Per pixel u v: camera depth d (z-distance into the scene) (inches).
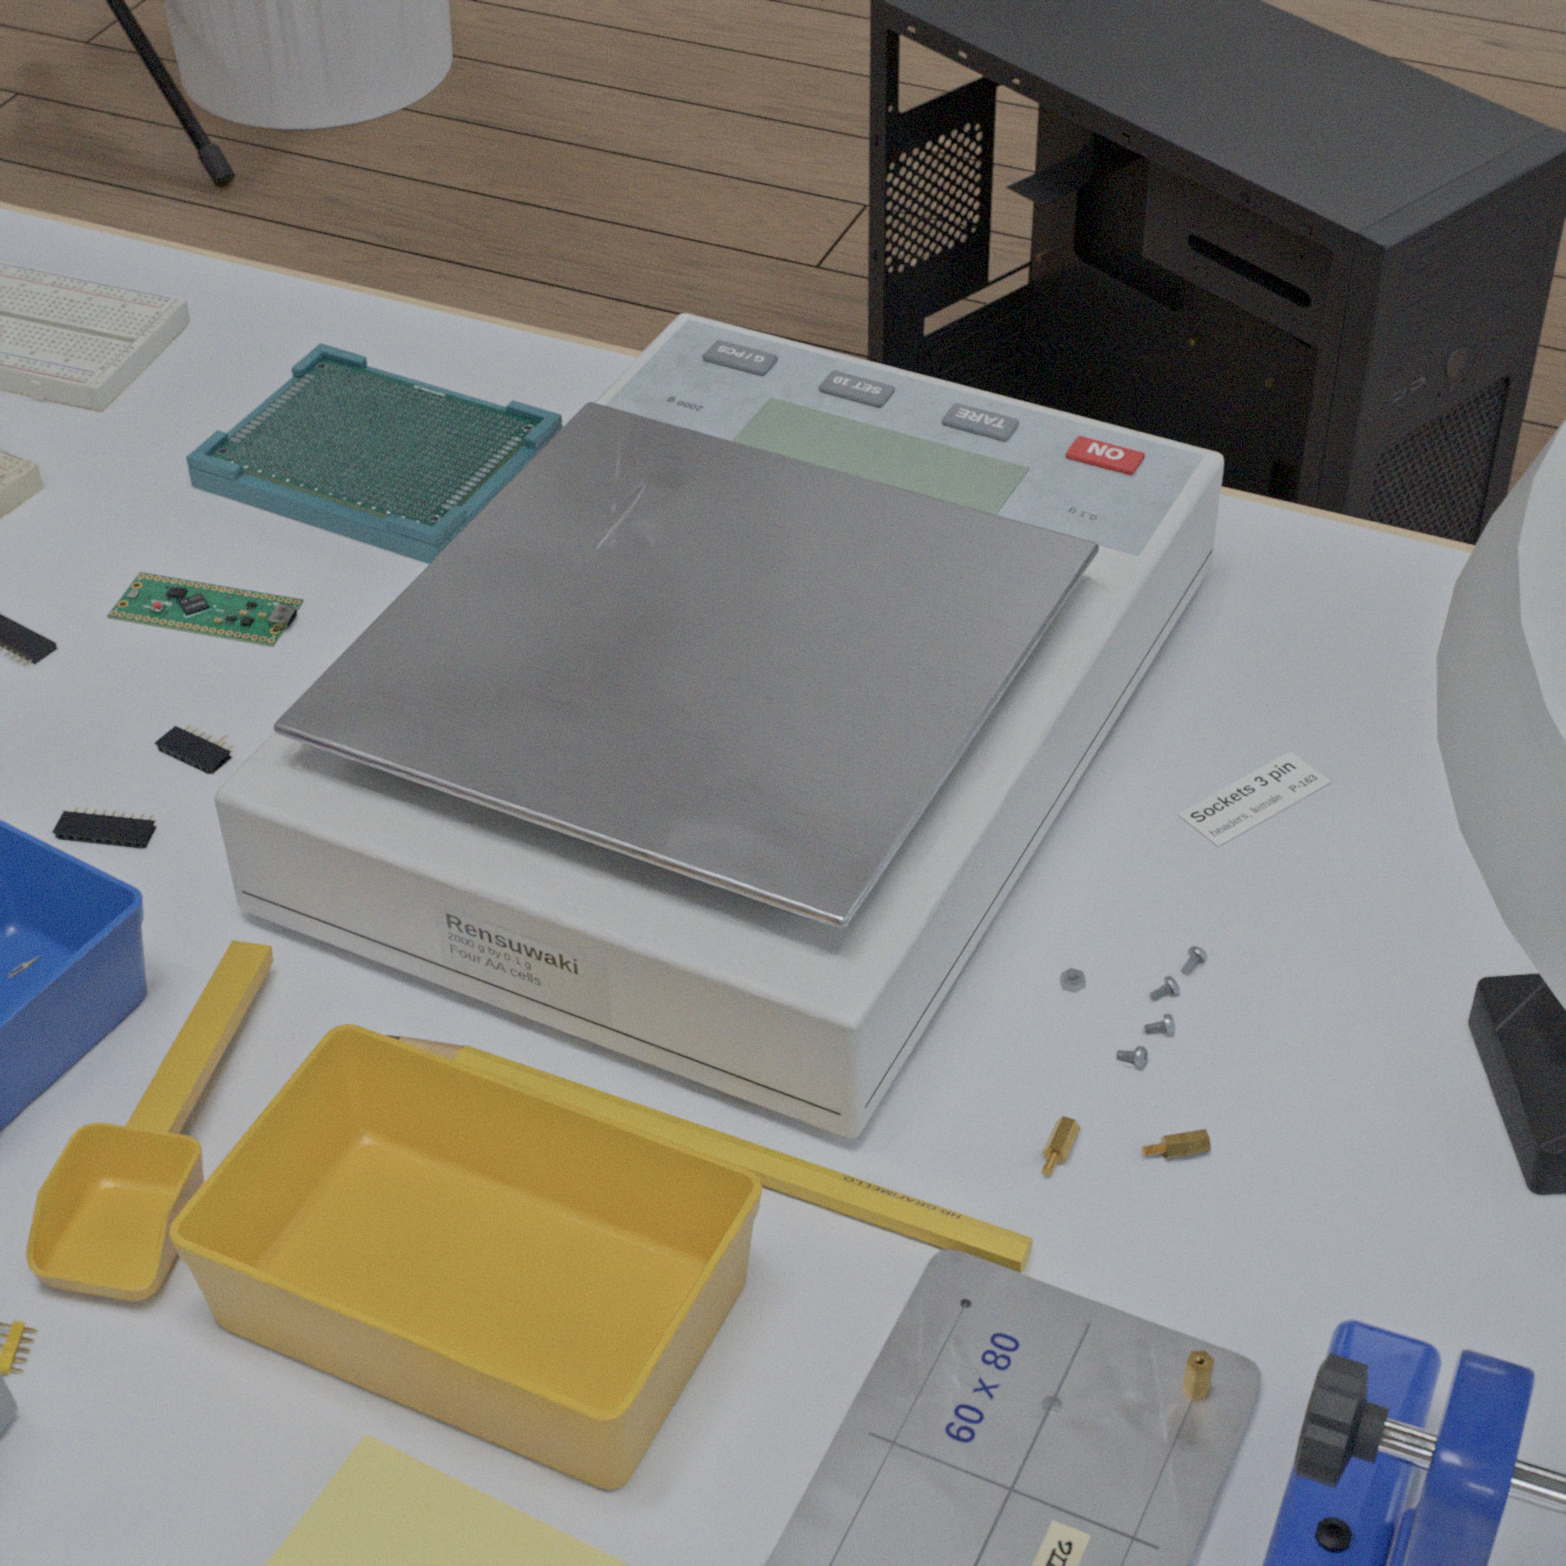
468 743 23.83
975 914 24.29
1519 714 10.18
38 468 30.55
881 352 74.16
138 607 29.00
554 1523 20.43
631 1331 21.69
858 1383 21.35
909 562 25.74
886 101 69.76
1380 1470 19.50
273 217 93.16
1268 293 62.12
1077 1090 23.64
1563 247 90.43
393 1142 23.18
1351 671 27.95
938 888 23.16
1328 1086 23.64
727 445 27.27
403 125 98.05
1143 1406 20.89
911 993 23.13
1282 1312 21.81
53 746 27.34
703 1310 20.91
